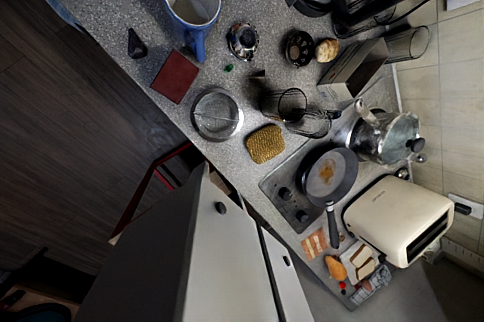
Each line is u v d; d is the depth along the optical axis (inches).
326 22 15.29
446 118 18.77
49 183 41.10
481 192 21.08
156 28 11.46
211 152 15.48
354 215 23.03
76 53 35.68
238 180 17.37
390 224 19.90
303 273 49.31
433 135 21.10
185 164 50.80
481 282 31.47
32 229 42.89
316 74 16.58
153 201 51.05
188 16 11.62
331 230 21.25
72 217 45.08
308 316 3.39
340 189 21.56
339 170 20.94
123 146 43.90
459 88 16.26
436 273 35.26
